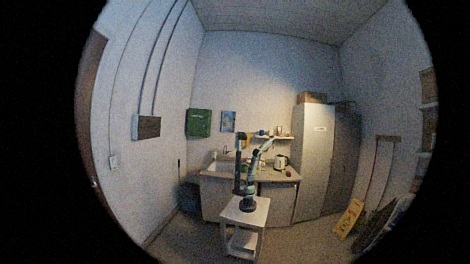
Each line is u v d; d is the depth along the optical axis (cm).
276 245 90.1
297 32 201.7
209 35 207.8
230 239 89.1
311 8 139.9
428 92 29.3
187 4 127.0
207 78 198.1
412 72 62.5
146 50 84.0
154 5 71.5
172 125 144.4
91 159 25.1
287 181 126.8
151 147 102.0
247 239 85.0
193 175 178.8
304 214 132.8
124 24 47.2
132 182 65.3
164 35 104.3
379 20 96.4
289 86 203.0
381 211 52.2
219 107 193.8
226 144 187.8
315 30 187.0
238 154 92.6
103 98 44.4
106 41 35.4
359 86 164.8
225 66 201.9
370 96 140.8
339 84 208.9
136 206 58.2
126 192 53.2
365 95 151.4
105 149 43.4
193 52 182.0
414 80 61.0
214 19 178.6
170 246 56.1
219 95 195.9
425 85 32.7
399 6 42.7
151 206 80.0
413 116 64.3
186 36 150.6
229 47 206.3
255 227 67.6
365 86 151.1
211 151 185.3
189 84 184.7
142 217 58.6
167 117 133.0
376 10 92.4
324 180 139.9
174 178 140.2
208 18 174.9
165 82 123.7
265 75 203.2
